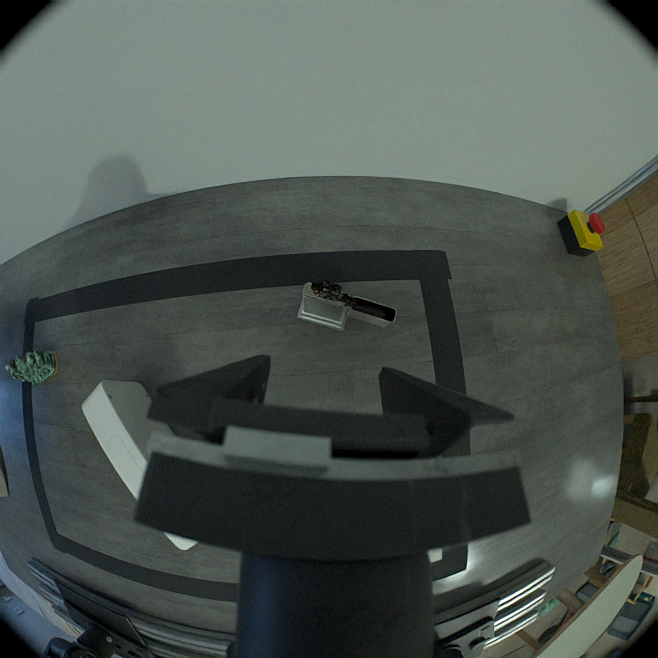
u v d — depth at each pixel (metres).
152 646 0.139
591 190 0.280
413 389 0.113
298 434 0.055
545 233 0.343
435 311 0.296
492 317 0.302
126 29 0.063
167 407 0.058
